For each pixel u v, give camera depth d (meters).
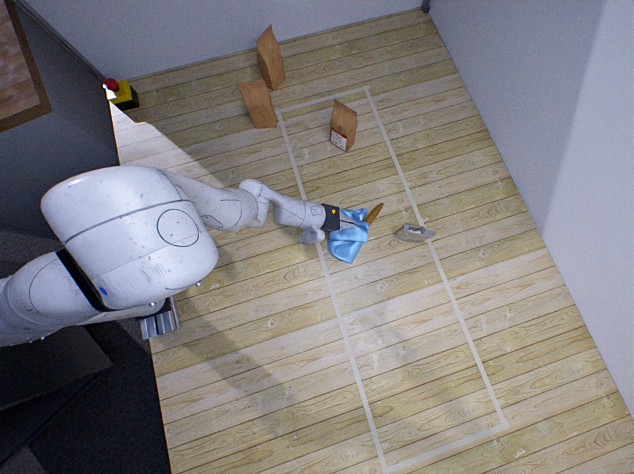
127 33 0.732
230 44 0.851
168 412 0.652
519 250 0.749
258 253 0.739
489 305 0.715
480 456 0.639
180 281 0.177
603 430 0.654
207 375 0.671
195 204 0.271
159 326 0.656
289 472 0.627
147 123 0.822
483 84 0.793
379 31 0.908
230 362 0.678
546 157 0.671
